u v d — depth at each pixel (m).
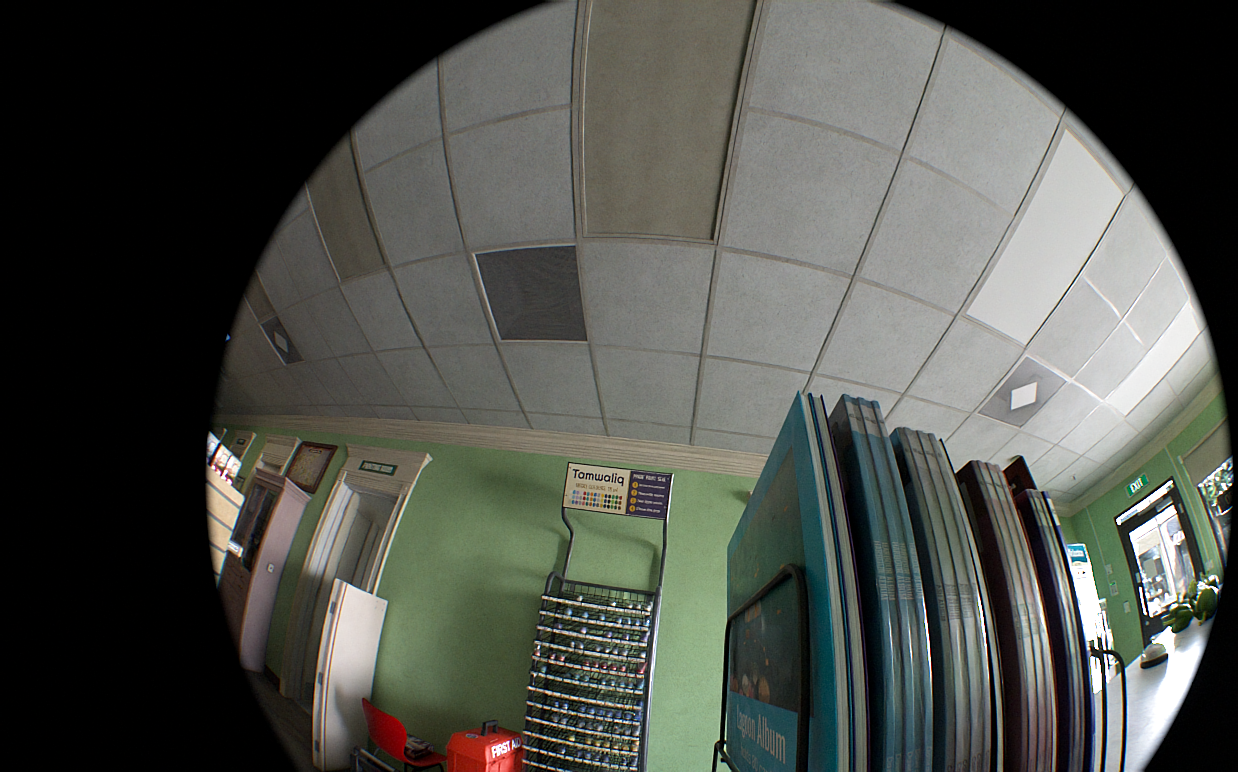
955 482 0.162
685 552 2.133
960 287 1.188
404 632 1.494
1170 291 0.551
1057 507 2.849
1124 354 1.100
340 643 1.024
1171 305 0.610
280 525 1.296
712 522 2.266
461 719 1.333
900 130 0.666
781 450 0.200
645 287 1.382
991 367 1.544
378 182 0.611
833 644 0.112
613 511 1.846
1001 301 1.183
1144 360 1.047
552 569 1.938
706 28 0.410
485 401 2.031
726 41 0.459
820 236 1.125
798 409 0.174
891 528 0.135
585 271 1.291
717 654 1.833
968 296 1.216
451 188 0.804
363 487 1.904
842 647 0.112
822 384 1.850
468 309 1.388
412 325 1.403
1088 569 1.777
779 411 2.070
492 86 0.465
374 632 1.348
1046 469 2.325
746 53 0.498
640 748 1.384
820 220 1.063
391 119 0.373
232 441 1.510
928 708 0.096
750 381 1.873
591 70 0.522
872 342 1.559
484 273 1.254
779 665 0.163
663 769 1.437
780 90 0.620
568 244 1.166
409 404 2.006
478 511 2.033
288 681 0.871
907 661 0.106
